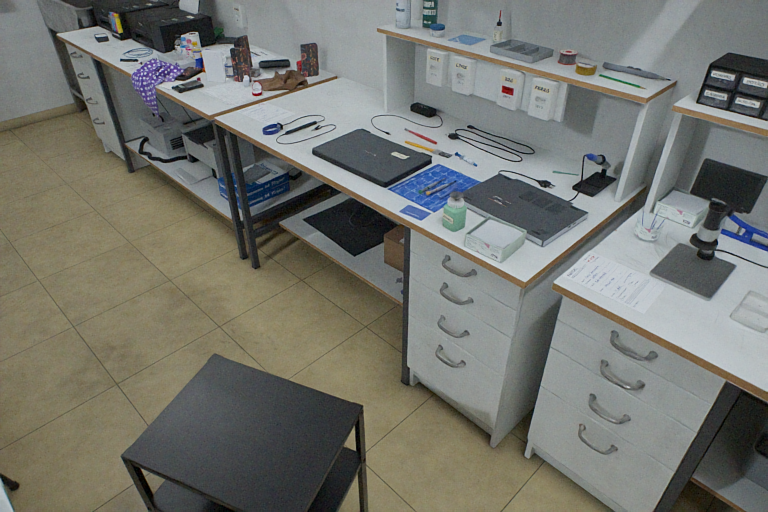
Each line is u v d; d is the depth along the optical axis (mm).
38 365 2184
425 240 1621
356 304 2468
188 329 2344
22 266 2708
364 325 2358
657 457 1401
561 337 1462
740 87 1356
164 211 3116
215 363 1478
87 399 2047
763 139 1471
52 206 3167
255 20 2935
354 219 2662
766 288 1341
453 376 1824
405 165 1821
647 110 1498
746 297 1309
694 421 1272
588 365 1435
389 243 2300
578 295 1326
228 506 1165
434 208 1646
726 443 1653
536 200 1638
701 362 1164
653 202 1600
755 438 1666
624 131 1737
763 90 1338
